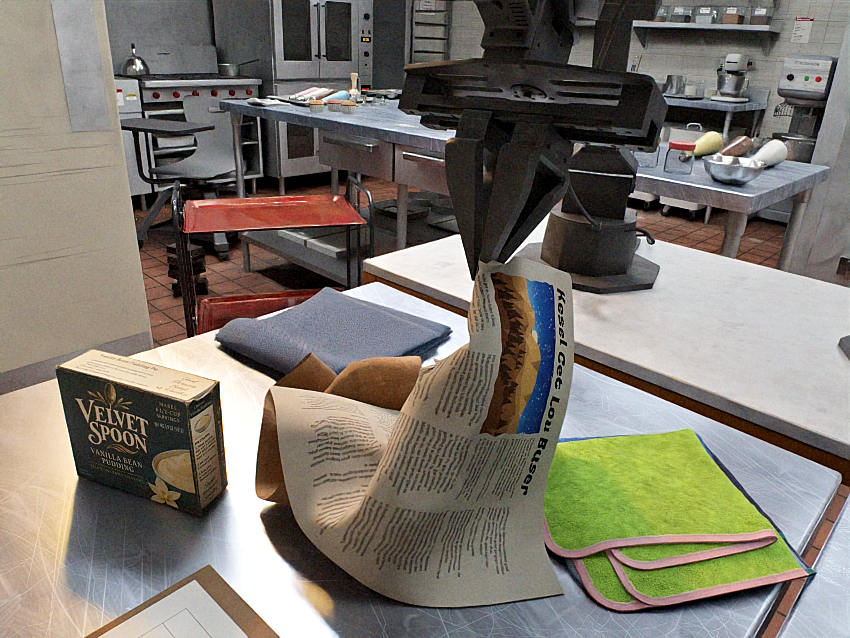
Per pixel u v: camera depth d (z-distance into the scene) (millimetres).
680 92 5339
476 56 6760
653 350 674
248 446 485
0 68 1455
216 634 325
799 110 4559
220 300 2501
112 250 1788
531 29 307
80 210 1691
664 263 956
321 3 4714
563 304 395
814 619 352
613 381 605
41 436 483
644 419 544
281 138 4842
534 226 352
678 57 5291
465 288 821
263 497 404
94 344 1836
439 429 331
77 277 1741
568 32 338
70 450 469
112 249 1788
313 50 4796
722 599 365
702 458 452
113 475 425
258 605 348
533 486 399
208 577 361
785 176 1740
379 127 2309
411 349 620
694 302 810
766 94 4874
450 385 329
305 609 348
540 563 384
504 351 337
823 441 536
